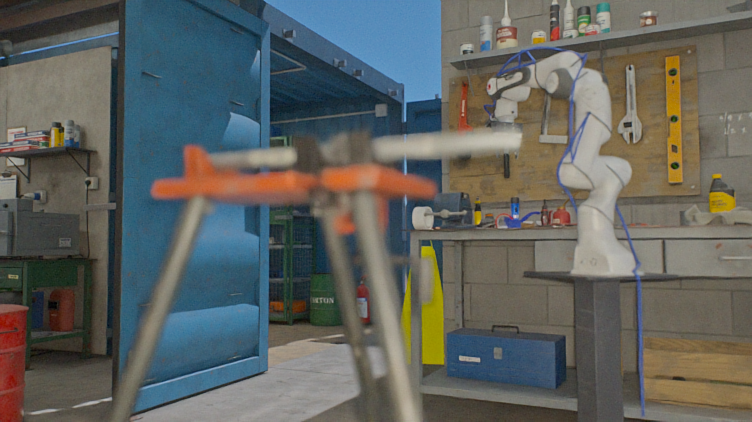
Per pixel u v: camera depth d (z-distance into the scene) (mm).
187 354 3167
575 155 1897
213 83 3437
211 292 3393
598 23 2888
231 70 3548
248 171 3722
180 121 3162
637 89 2861
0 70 4982
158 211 3053
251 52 3726
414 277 2623
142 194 2963
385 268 723
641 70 2857
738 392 2203
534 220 3065
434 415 2831
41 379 3652
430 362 3595
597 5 2898
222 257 3433
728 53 2719
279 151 903
